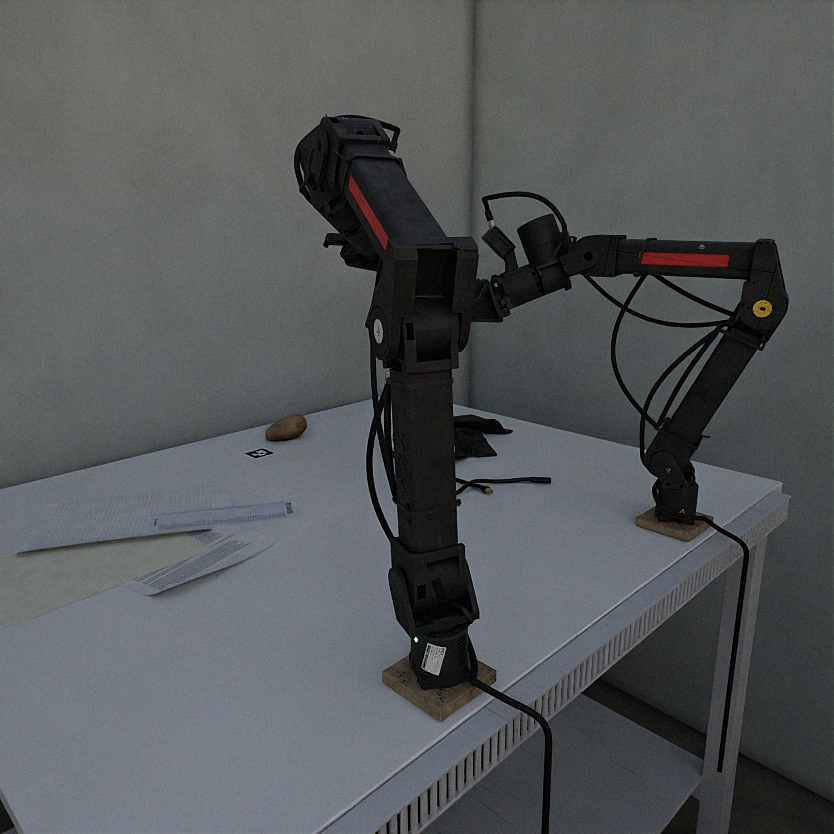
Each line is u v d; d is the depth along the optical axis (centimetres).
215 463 143.5
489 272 215.5
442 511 69.8
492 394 225.0
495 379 222.8
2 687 75.7
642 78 169.1
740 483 129.7
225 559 102.7
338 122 75.2
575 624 85.5
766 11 147.8
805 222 150.2
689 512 108.7
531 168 196.8
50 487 131.8
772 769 182.2
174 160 149.2
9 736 68.6
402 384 66.3
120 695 74.0
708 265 97.8
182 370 159.7
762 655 177.5
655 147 170.1
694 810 170.4
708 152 161.5
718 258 97.0
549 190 194.0
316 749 66.0
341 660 79.0
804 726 173.7
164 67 144.3
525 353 211.8
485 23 198.1
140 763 64.8
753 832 164.6
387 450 72.4
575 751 156.4
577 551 104.0
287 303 175.8
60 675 77.4
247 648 81.5
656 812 140.8
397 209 65.8
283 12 160.0
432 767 64.1
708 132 160.7
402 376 66.4
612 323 188.2
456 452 141.9
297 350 180.7
